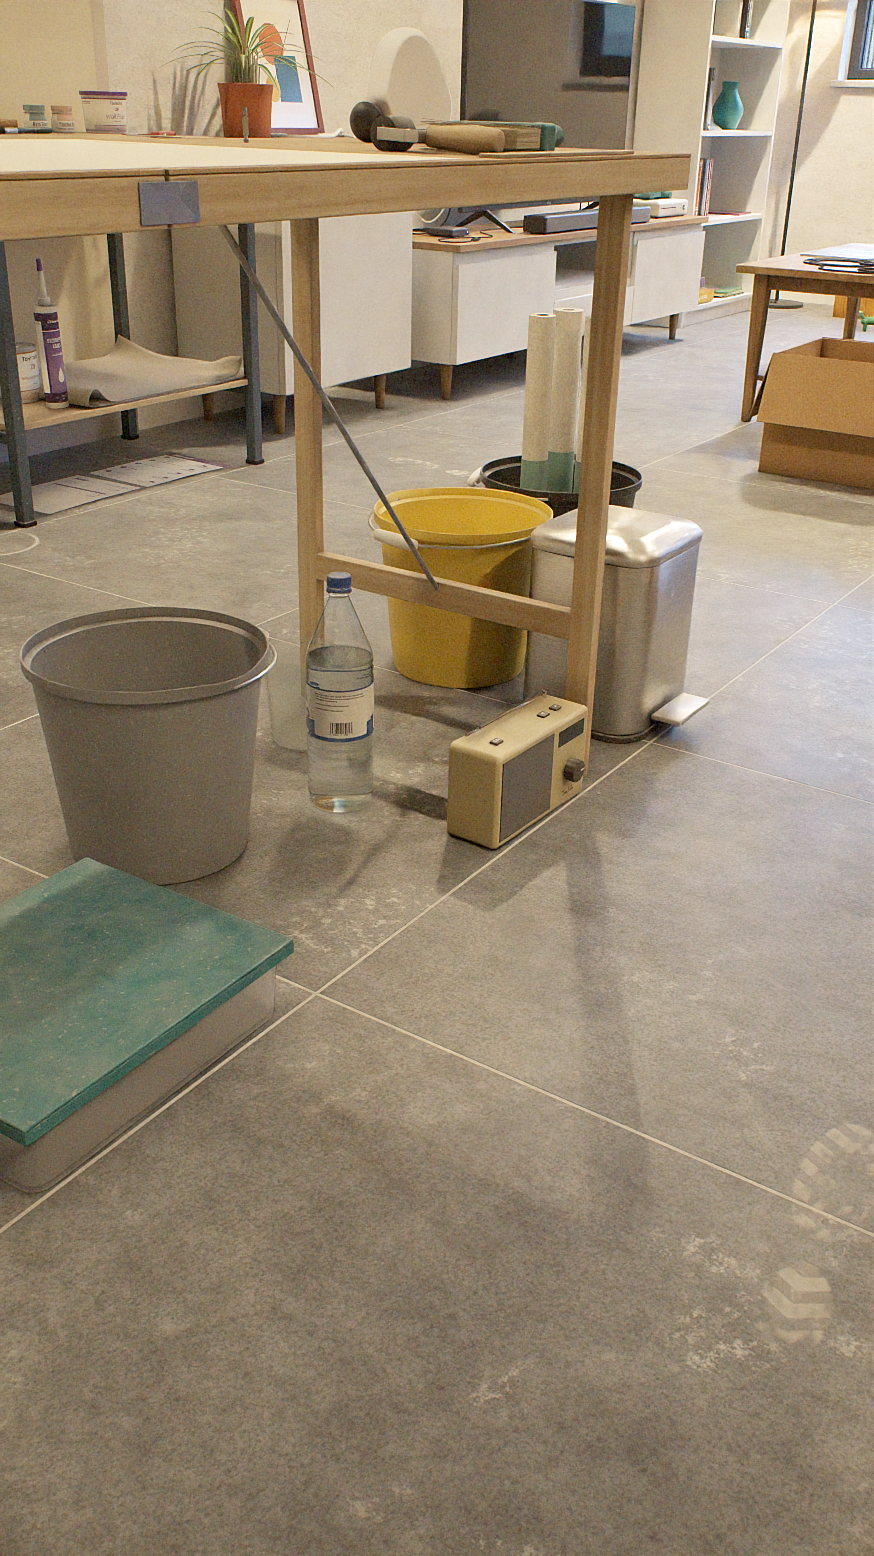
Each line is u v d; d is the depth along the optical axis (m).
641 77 5.681
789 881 1.693
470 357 4.341
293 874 1.681
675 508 3.271
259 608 2.559
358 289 3.918
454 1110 1.293
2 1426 0.977
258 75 3.862
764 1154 1.249
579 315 2.366
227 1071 1.337
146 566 2.772
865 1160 1.245
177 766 1.568
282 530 3.028
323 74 4.165
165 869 1.637
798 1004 1.460
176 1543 0.901
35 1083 1.175
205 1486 0.938
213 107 3.836
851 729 2.117
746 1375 1.030
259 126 3.682
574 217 4.639
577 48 4.771
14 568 2.740
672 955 1.539
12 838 1.746
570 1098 1.312
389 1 4.326
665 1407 1.003
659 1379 1.025
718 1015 1.439
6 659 2.298
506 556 2.125
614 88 5.045
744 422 4.195
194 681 1.778
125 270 3.728
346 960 1.515
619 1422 0.991
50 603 2.557
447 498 2.335
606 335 1.677
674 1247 1.144
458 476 3.506
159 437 3.827
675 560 1.989
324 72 4.167
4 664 2.278
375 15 4.289
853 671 2.338
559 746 1.803
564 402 2.424
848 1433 0.988
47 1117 1.141
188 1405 0.996
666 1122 1.285
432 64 1.739
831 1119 1.294
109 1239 1.138
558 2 4.603
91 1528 0.909
